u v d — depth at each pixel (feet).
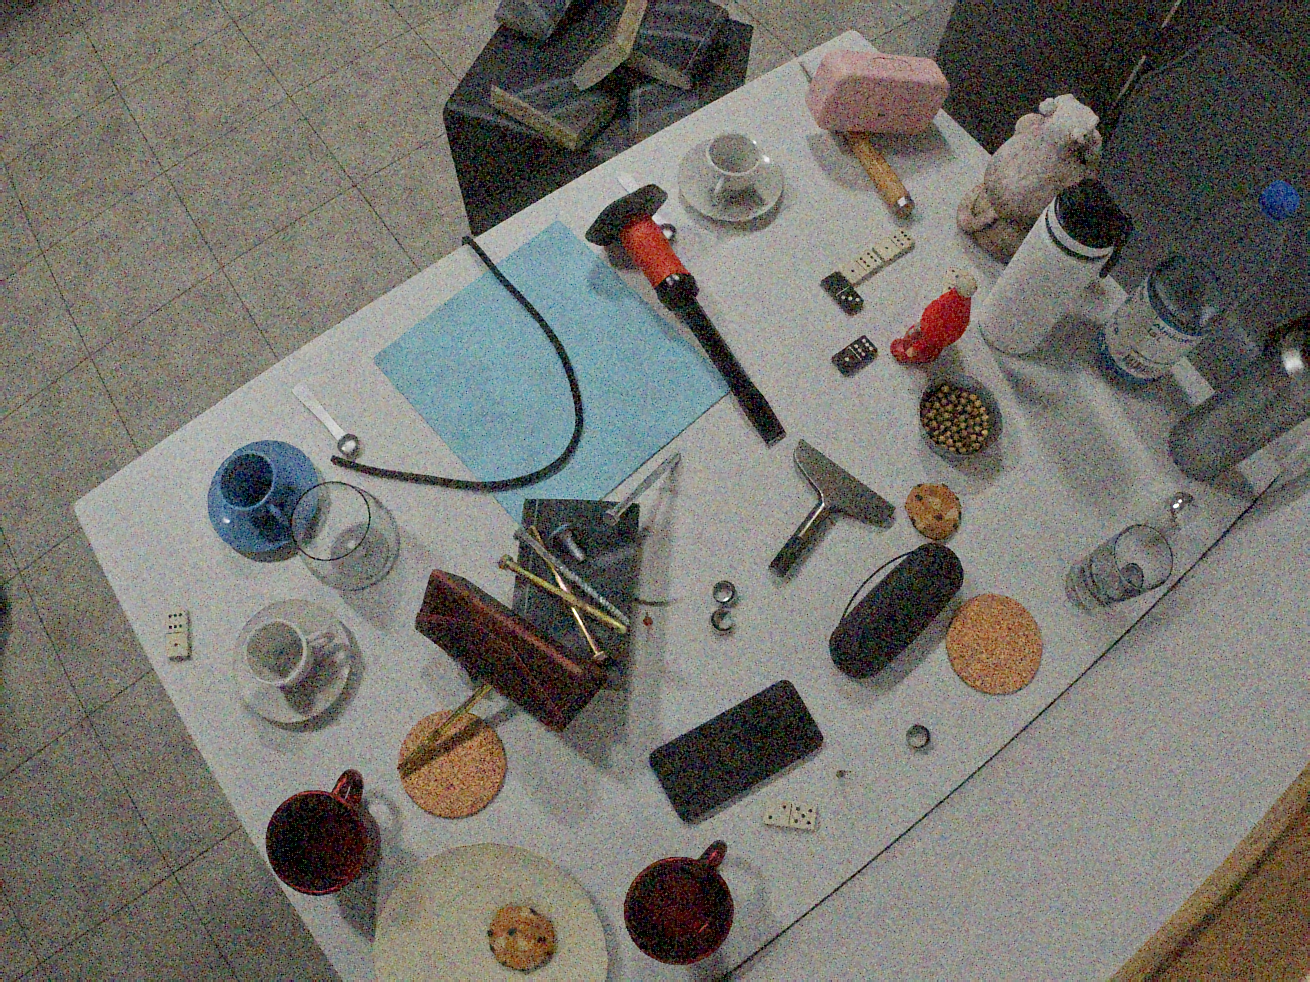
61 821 4.881
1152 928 1.135
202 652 2.880
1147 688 2.214
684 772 2.769
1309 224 3.765
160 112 6.544
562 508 2.912
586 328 3.266
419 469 3.096
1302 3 4.730
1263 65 3.576
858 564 3.016
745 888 2.687
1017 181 2.947
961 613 2.952
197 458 3.095
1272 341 5.653
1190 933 0.945
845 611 2.882
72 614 5.289
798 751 2.793
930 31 4.443
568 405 3.170
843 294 3.308
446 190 6.294
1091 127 2.780
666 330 3.268
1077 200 2.582
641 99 4.827
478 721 2.820
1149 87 4.081
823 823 2.752
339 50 6.729
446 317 3.273
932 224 3.448
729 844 2.729
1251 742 1.424
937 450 3.090
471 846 2.653
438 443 3.127
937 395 3.151
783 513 3.068
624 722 2.843
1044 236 2.724
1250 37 5.198
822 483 3.055
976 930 1.618
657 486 3.091
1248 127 3.811
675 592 2.978
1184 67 3.867
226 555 2.987
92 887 4.767
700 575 2.997
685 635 2.934
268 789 2.748
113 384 5.792
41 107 6.592
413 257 6.115
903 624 2.829
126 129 6.494
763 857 2.717
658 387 3.197
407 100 6.559
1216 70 3.760
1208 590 2.590
